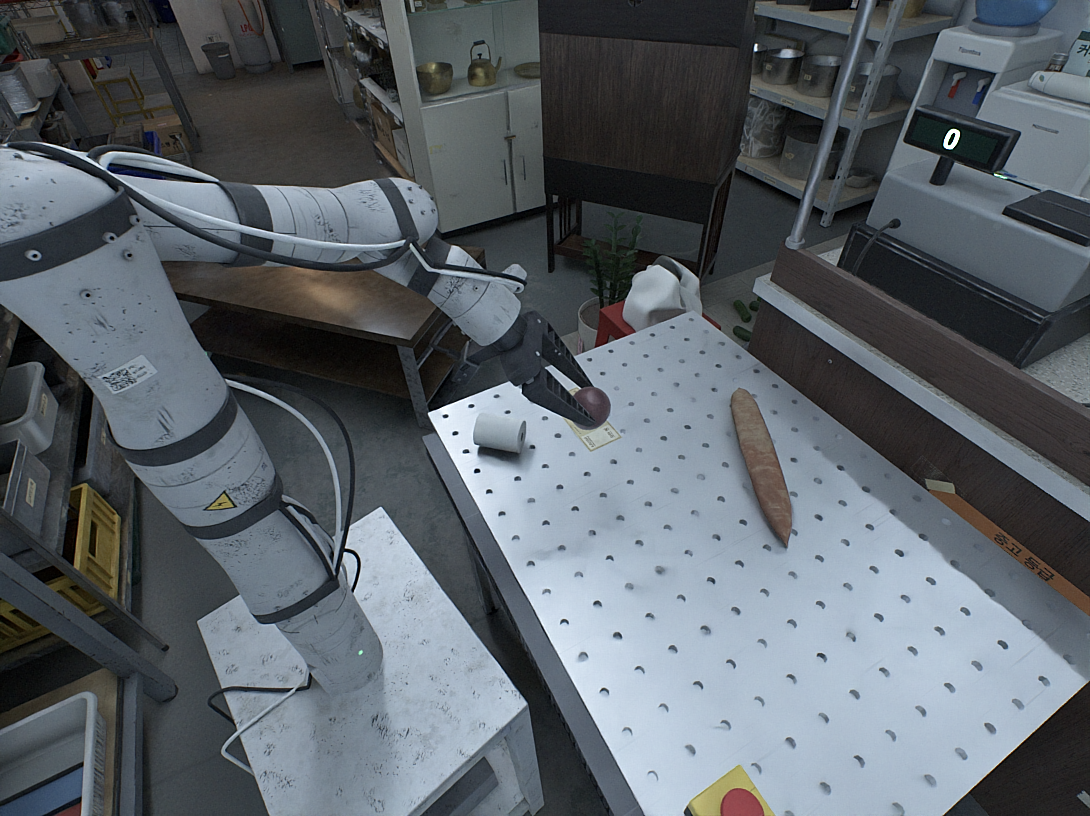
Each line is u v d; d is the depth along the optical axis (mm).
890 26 2444
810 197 966
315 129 4599
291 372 2378
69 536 1546
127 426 397
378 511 1027
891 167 2695
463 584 1649
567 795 1268
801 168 3204
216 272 2145
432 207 591
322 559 584
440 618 877
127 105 5298
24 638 1330
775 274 1095
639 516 881
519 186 3114
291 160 4125
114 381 371
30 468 1294
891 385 930
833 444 971
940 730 654
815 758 639
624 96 2128
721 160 2143
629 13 1945
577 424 797
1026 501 818
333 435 2103
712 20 1841
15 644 1328
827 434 988
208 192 440
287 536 550
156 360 384
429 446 1008
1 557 1017
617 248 2801
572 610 775
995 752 636
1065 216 819
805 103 2939
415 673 819
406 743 754
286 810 705
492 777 1106
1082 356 919
